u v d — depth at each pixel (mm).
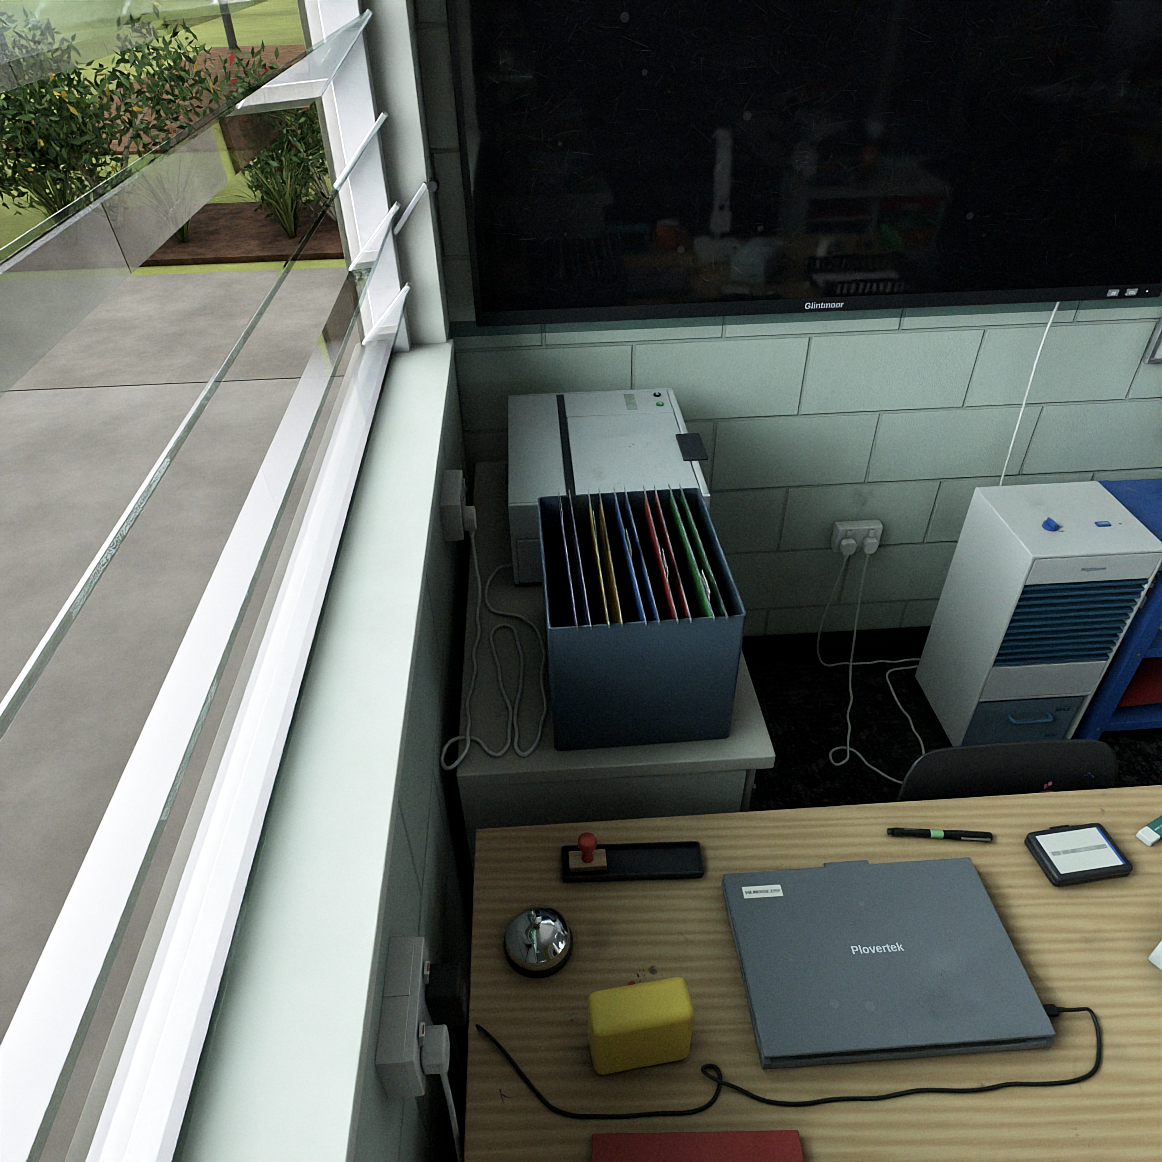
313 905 706
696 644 1165
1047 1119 898
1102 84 1542
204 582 2859
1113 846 1135
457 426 1860
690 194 1616
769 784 2149
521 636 1489
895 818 1199
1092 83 1540
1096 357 1963
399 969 807
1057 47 1501
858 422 2031
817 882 1091
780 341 1891
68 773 2224
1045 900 1096
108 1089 598
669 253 1682
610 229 1646
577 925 1082
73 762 2253
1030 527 1874
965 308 1870
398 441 1333
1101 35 1494
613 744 1280
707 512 1337
